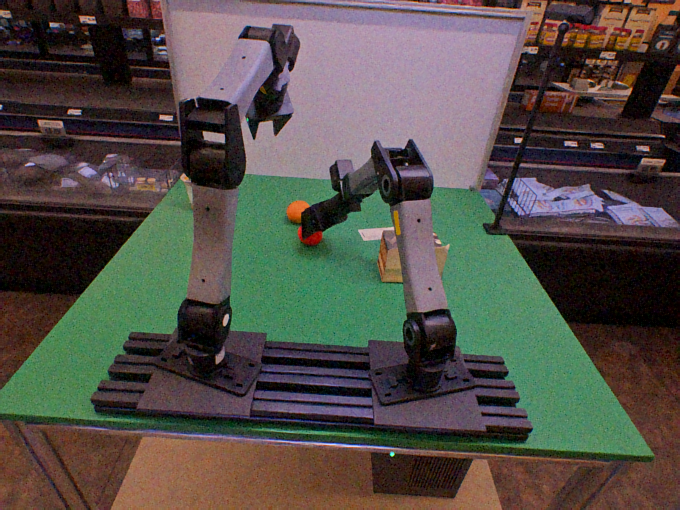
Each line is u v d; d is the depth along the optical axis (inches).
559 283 80.83
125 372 28.60
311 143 59.67
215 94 23.07
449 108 56.18
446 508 47.10
